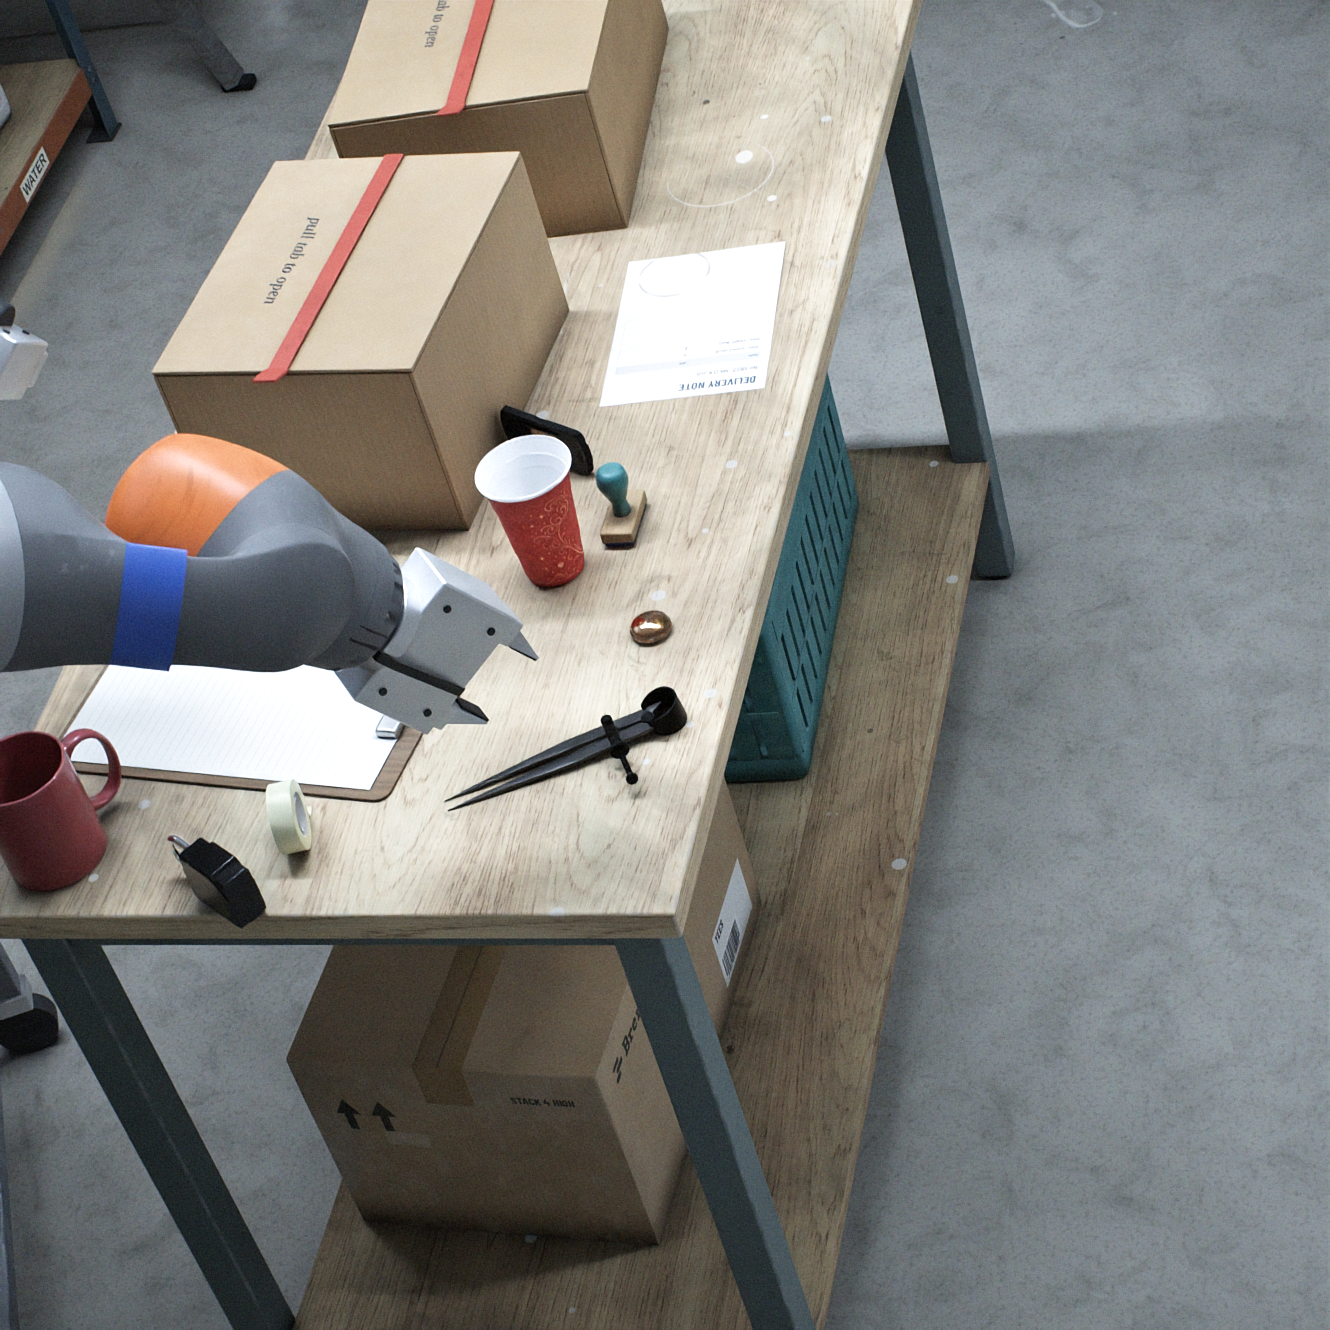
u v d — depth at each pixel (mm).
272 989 3459
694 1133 2508
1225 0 4436
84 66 4814
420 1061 2751
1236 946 3179
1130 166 4200
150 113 4923
